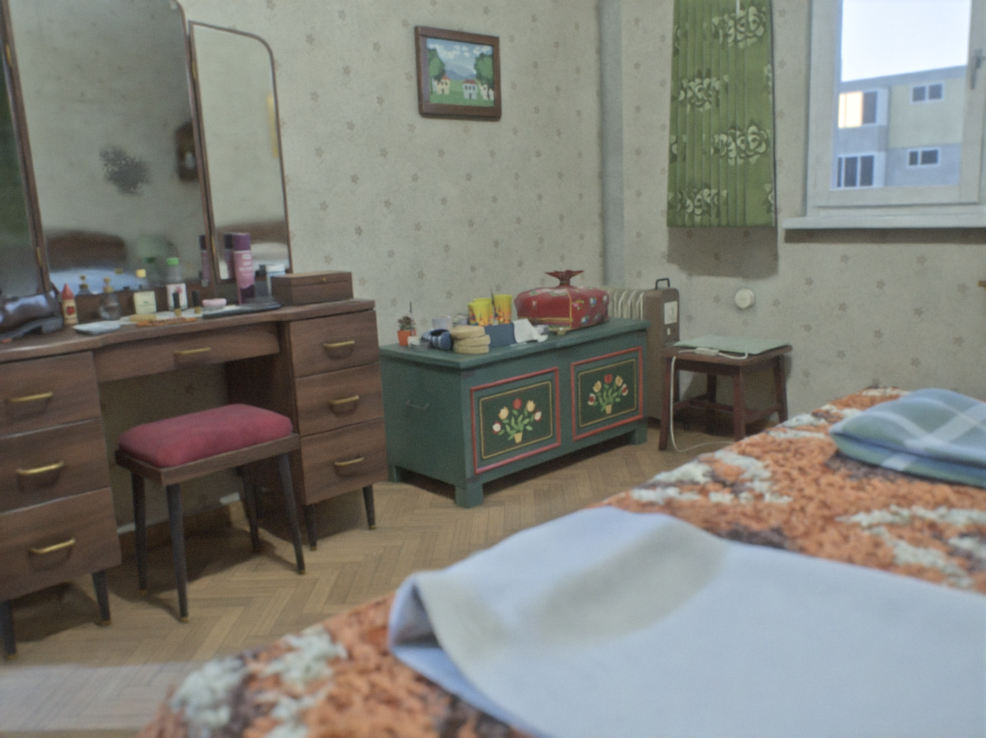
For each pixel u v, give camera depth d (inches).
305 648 35.69
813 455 58.23
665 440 126.90
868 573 37.13
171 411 98.48
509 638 33.61
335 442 93.90
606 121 144.99
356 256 113.91
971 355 108.19
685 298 139.07
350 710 31.46
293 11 103.46
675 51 122.86
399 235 118.50
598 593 36.25
